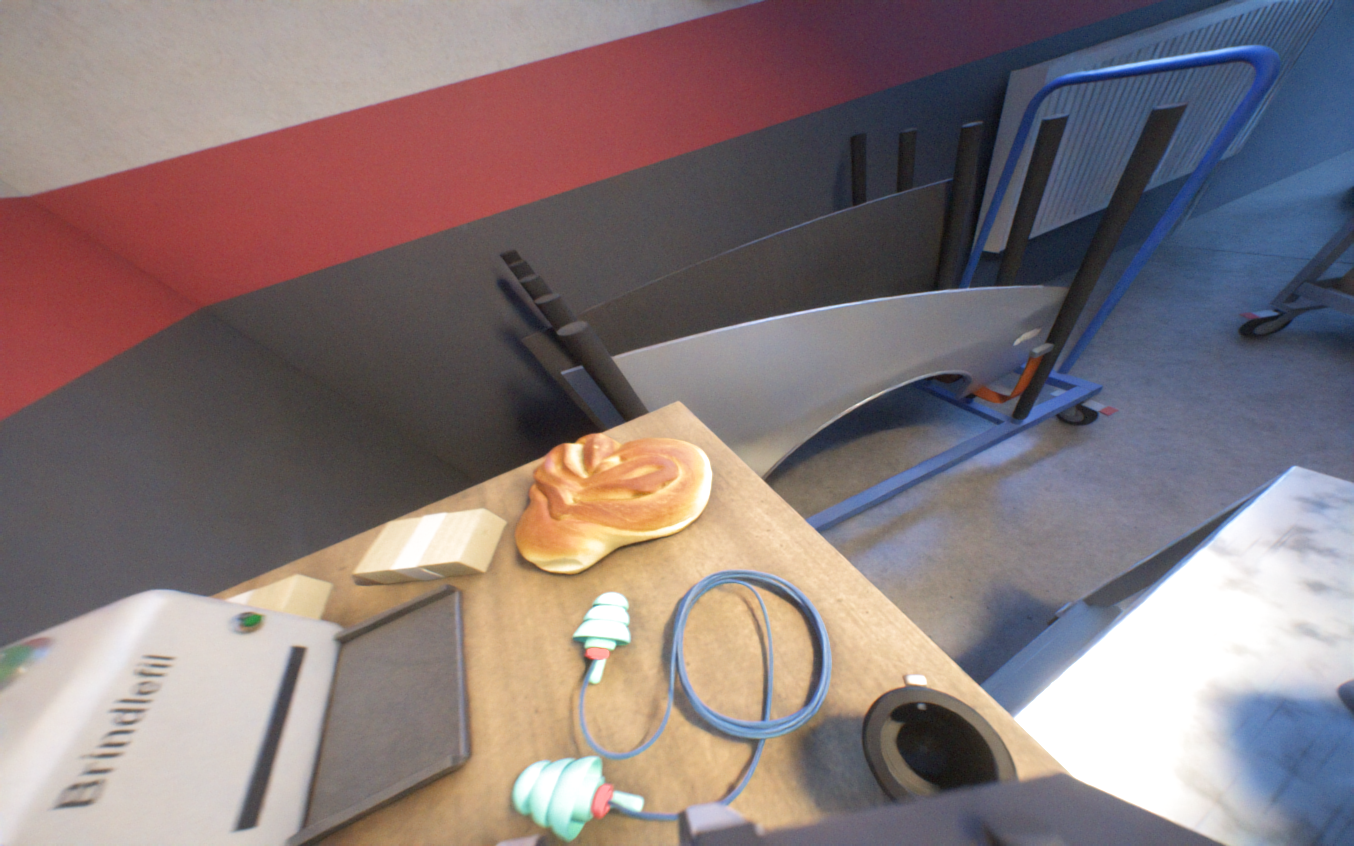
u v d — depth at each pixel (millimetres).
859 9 898
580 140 856
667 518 276
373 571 295
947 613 932
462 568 295
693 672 218
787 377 635
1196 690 287
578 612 261
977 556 1015
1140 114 1275
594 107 829
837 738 184
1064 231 1708
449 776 207
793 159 1060
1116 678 302
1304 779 247
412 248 865
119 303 644
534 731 214
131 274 701
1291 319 1278
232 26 602
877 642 209
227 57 618
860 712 189
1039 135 673
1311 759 252
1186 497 1009
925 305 651
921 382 1336
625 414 516
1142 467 1095
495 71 740
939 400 1467
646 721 206
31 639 200
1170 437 1144
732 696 206
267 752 206
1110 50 1081
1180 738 271
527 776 179
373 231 822
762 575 238
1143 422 1202
